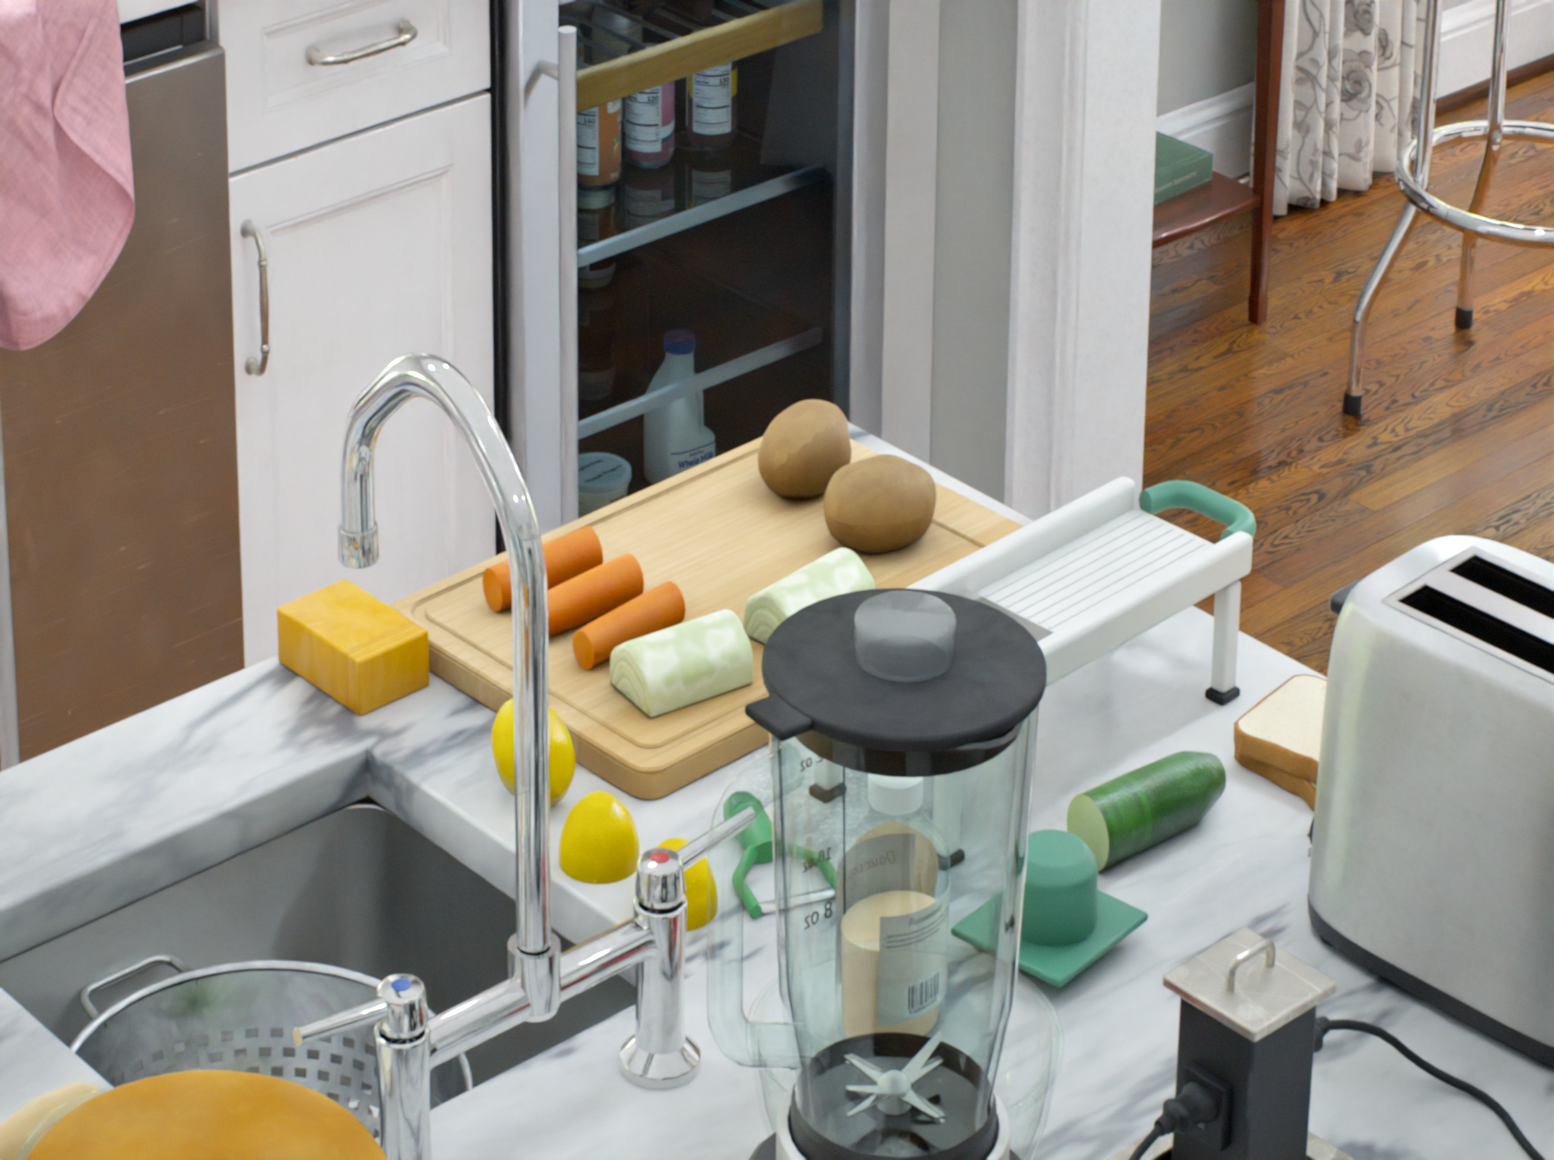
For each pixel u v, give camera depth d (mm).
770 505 3037
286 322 4412
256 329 4374
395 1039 2268
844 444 3040
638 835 2639
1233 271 6184
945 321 5120
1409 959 2493
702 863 2574
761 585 2925
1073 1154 2361
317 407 4473
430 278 4541
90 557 4243
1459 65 6812
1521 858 2409
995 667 1964
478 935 2712
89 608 4259
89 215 4120
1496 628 2475
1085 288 4924
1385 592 2500
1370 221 6368
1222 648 2816
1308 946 2558
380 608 2850
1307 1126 2333
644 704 2755
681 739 2736
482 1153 2355
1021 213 4930
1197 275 6168
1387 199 6449
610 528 3001
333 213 4416
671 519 3014
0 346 4081
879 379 5032
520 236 4560
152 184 4177
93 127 4077
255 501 4434
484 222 4565
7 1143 2272
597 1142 2366
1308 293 6116
